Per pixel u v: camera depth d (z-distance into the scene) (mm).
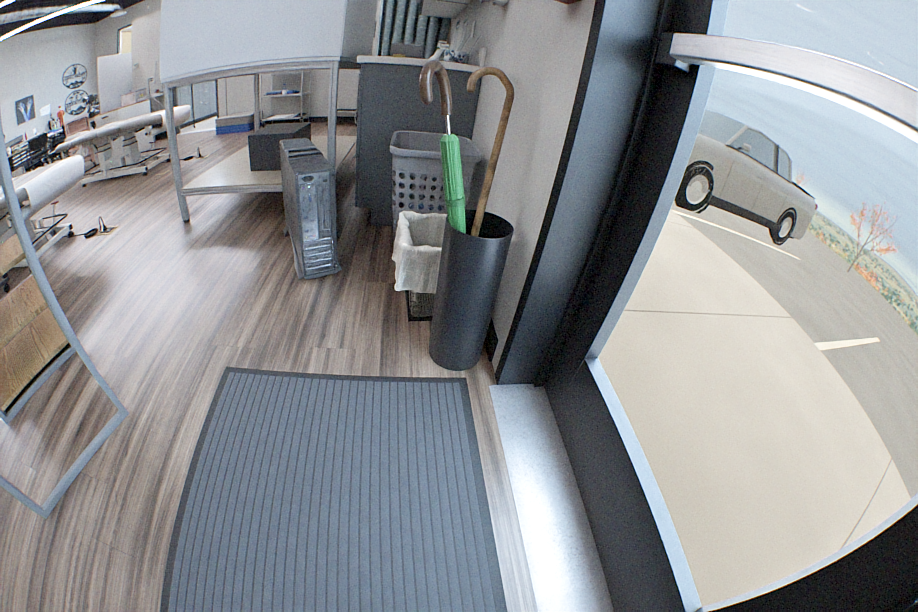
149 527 482
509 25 970
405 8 2388
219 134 3834
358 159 1586
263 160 1741
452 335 994
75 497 421
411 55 1436
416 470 791
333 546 599
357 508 685
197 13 917
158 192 2017
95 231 1430
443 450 849
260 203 1932
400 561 600
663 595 397
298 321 1158
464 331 979
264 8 1016
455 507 724
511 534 687
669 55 416
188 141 3555
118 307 1013
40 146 2795
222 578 461
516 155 950
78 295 995
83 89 4740
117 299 1046
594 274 805
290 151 1287
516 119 943
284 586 496
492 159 851
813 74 162
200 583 430
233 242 1524
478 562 619
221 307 1143
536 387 1070
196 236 1533
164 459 639
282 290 1281
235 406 827
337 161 2018
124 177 2350
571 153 619
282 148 1323
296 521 625
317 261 1320
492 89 1213
